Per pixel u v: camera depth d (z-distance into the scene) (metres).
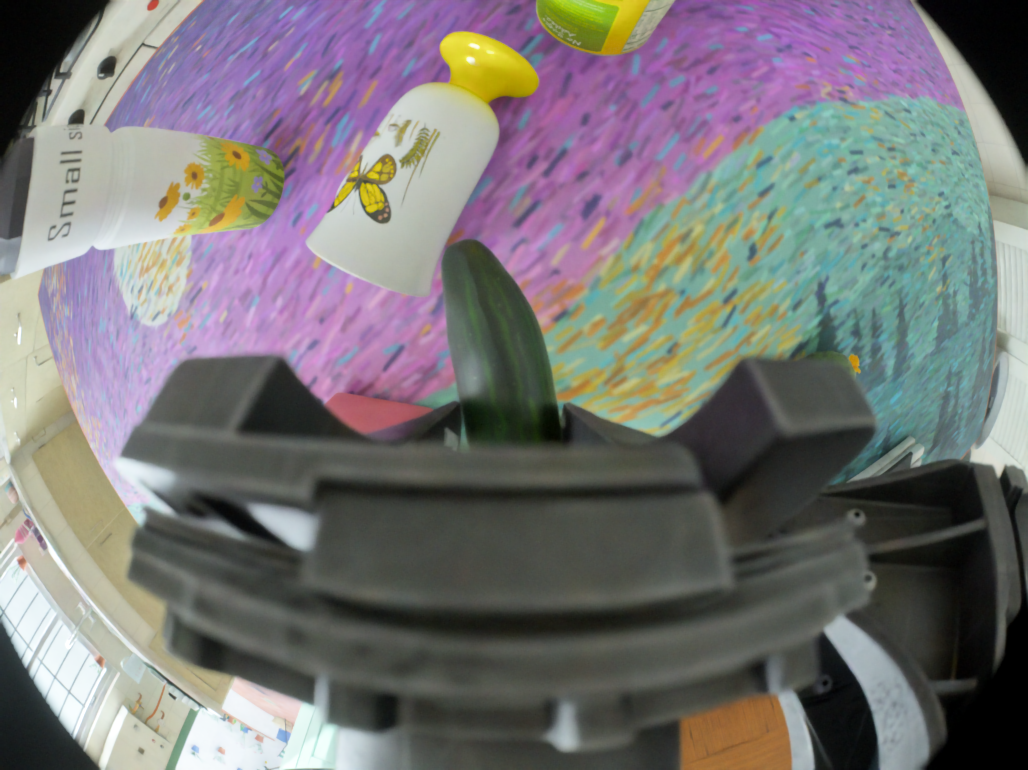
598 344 0.238
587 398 0.253
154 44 0.160
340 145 0.191
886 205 0.172
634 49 0.157
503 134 0.189
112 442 0.310
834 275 0.205
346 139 0.189
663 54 0.157
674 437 0.052
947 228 0.159
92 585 0.702
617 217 0.206
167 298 0.231
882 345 0.221
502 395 0.130
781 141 0.171
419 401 0.259
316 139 0.188
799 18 0.115
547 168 0.196
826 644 0.064
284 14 0.138
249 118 0.176
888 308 0.207
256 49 0.149
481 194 0.204
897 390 0.236
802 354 0.231
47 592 0.513
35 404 0.519
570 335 0.236
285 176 0.197
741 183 0.189
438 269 0.223
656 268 0.217
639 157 0.190
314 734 1.672
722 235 0.204
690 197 0.197
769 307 0.220
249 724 3.146
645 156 0.189
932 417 0.244
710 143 0.181
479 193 0.204
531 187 0.202
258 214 0.192
